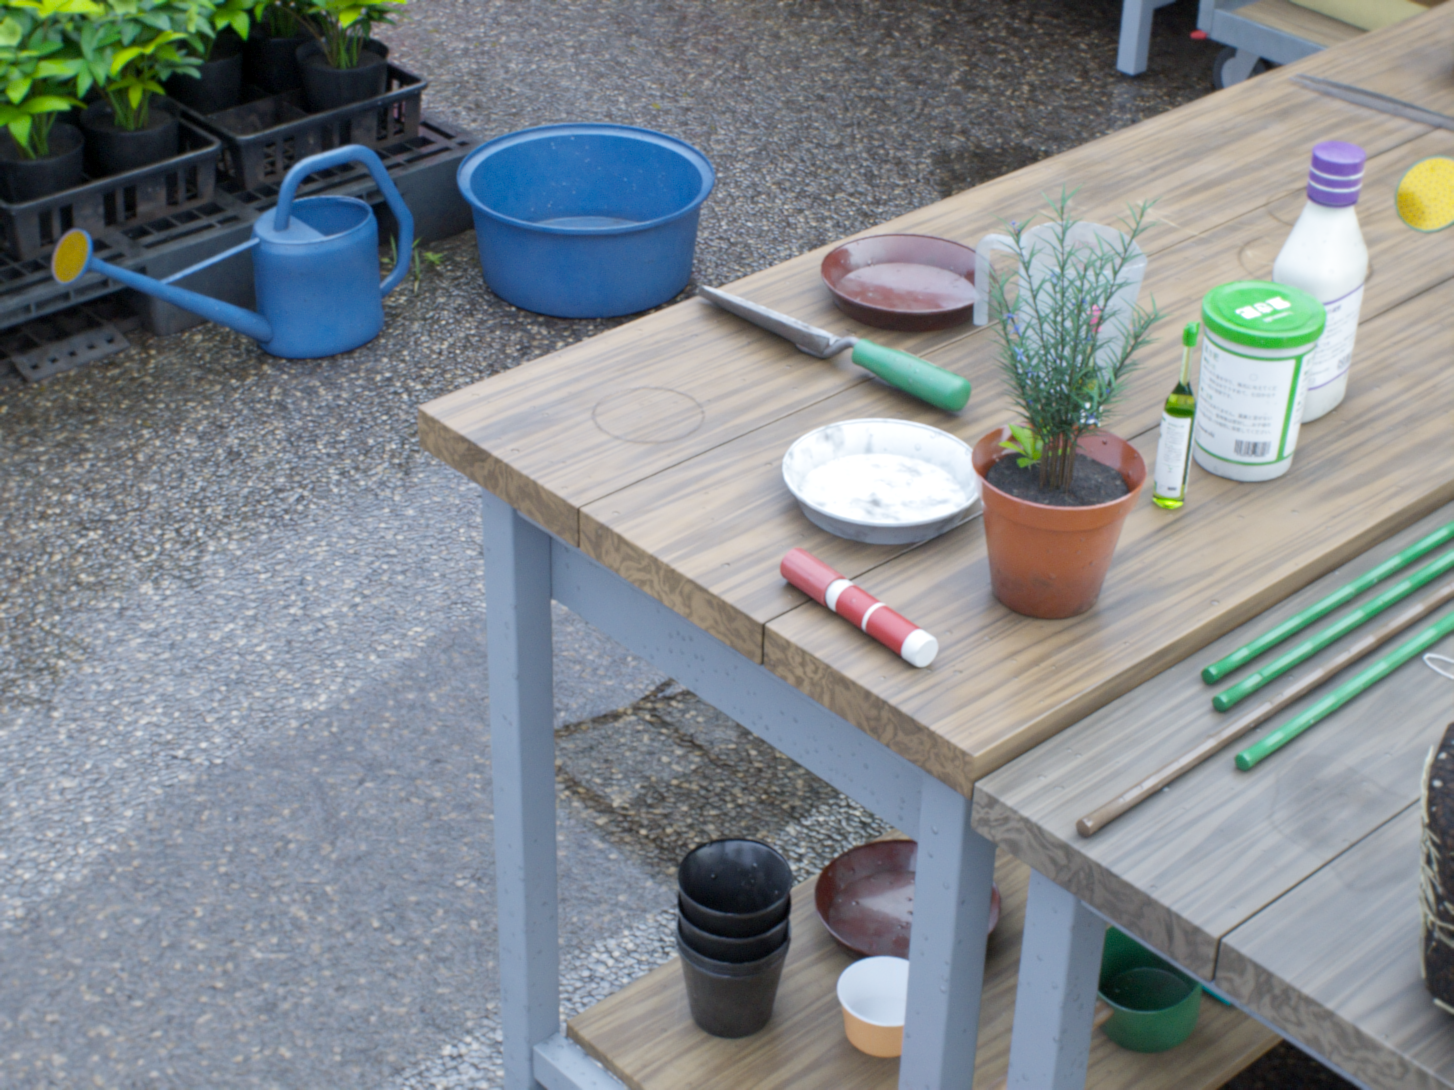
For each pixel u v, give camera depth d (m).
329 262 3.678
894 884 2.475
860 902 2.451
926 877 1.749
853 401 2.001
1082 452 1.771
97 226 3.761
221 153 3.933
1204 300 1.876
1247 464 1.898
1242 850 1.571
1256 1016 1.553
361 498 3.421
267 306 3.714
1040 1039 1.718
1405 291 2.185
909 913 2.439
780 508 1.862
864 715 1.687
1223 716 1.690
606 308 3.863
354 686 3.057
